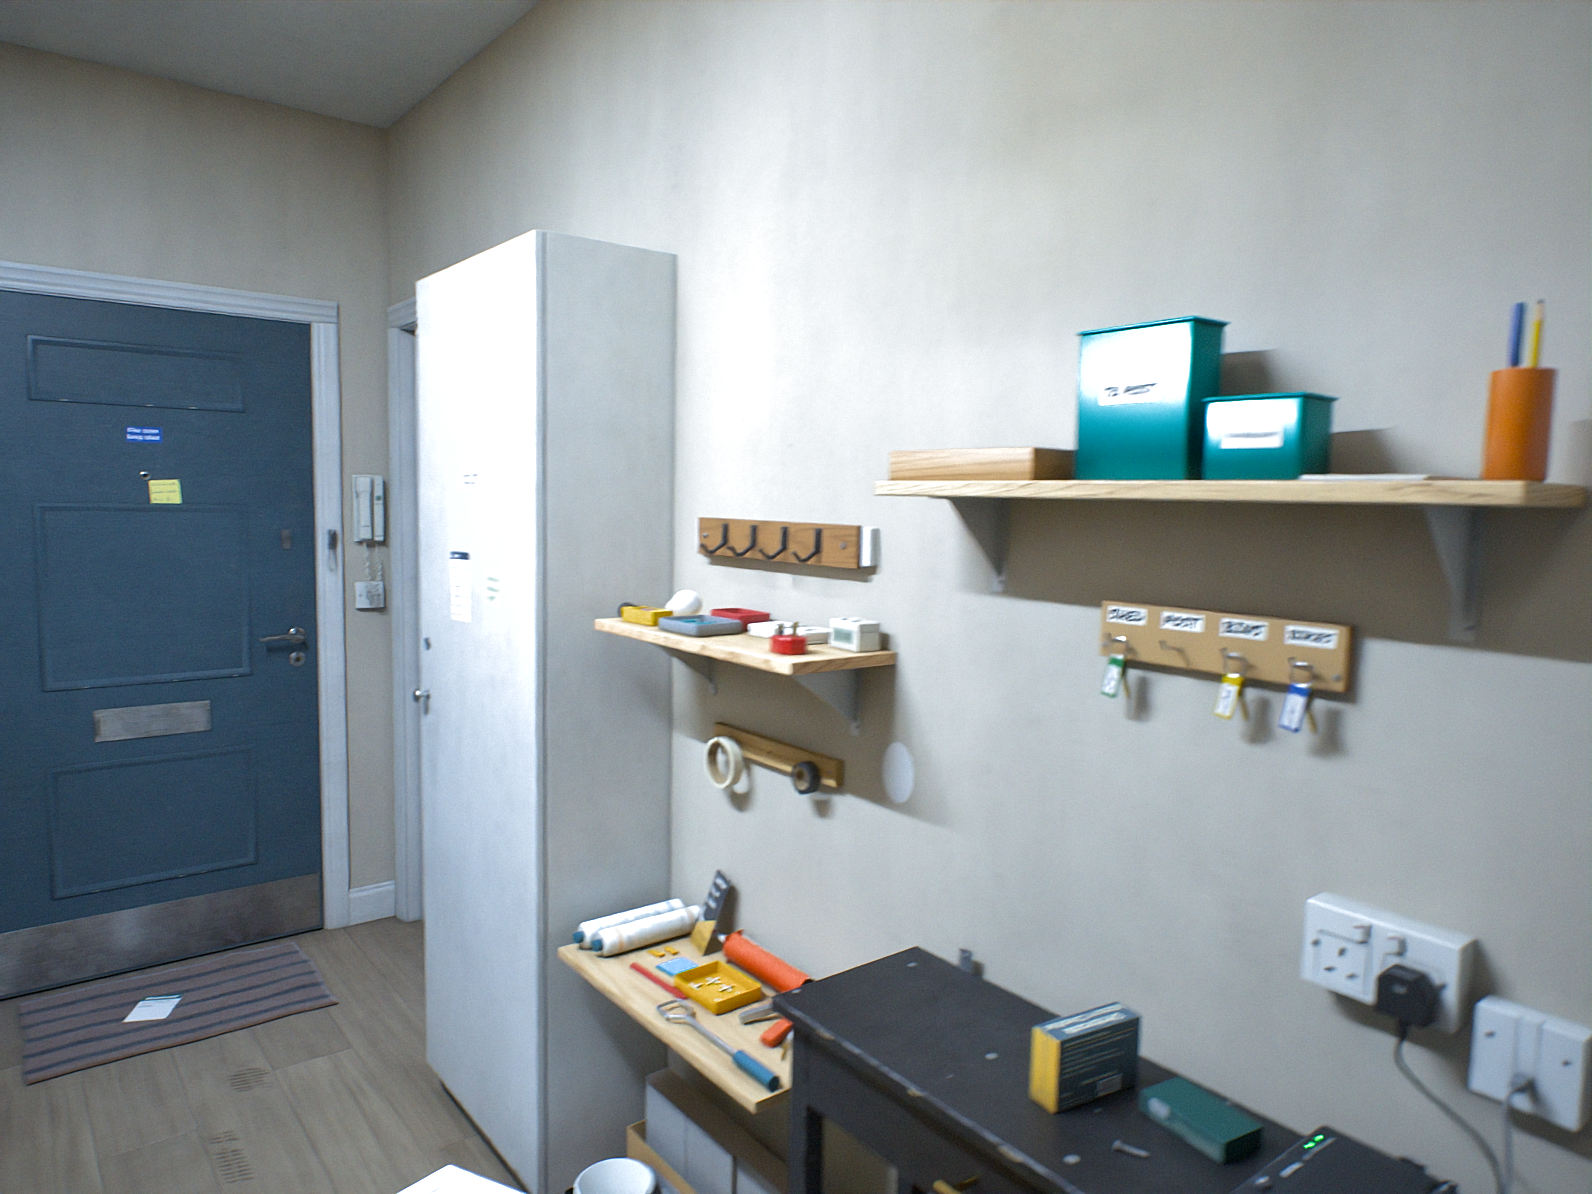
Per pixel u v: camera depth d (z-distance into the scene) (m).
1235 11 1.158
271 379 3.267
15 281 2.847
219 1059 2.701
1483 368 0.984
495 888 2.167
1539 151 0.942
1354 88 1.064
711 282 1.983
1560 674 0.947
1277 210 1.131
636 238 2.194
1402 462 1.043
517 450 1.988
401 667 3.498
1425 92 1.013
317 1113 2.477
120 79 2.961
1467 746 1.008
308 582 3.385
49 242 2.894
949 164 1.499
